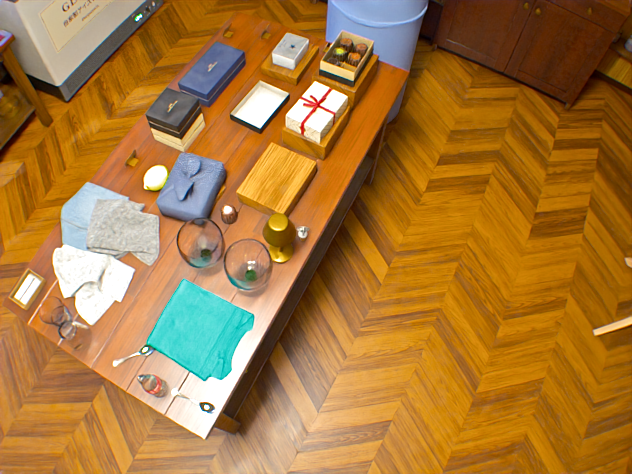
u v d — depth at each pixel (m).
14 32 2.192
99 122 2.636
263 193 1.499
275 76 1.777
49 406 1.950
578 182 2.536
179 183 1.401
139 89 2.746
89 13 2.448
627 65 2.701
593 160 2.610
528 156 2.599
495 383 2.052
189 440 1.923
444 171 2.533
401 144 2.602
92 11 2.462
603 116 2.772
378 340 2.135
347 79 1.622
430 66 2.874
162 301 1.402
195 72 1.703
